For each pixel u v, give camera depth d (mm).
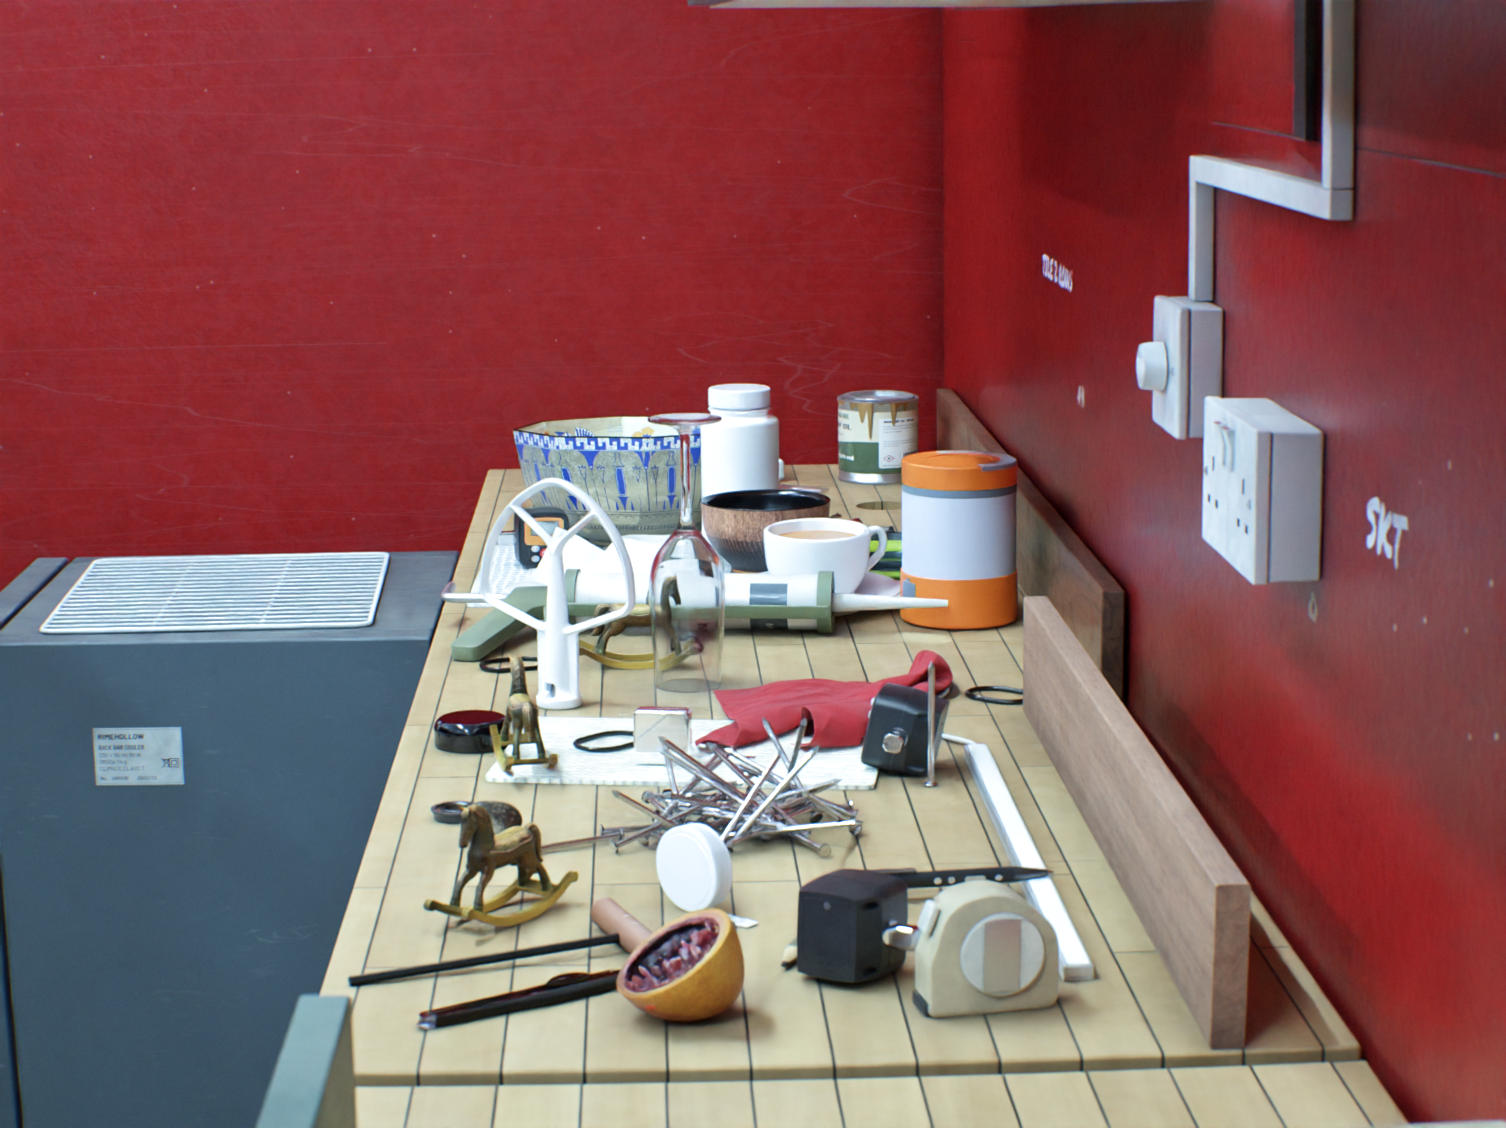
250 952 2936
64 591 3126
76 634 2906
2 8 3429
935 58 3486
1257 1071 1440
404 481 3562
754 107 3489
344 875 2923
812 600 2470
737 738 2077
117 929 2926
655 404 3556
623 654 2390
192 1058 2956
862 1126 1378
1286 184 1575
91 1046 2949
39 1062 2951
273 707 2887
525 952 1619
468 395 3544
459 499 3569
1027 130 2737
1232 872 1475
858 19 3473
